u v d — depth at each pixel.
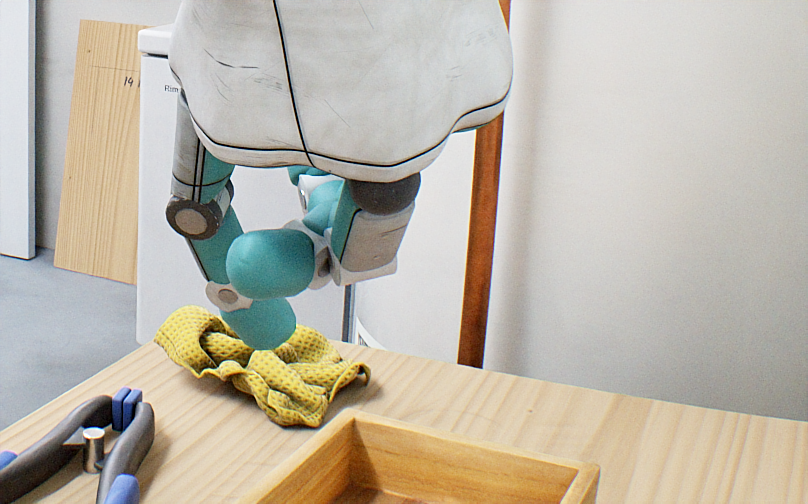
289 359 0.806
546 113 0.918
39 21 3.806
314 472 0.606
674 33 0.869
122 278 3.563
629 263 0.897
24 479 0.641
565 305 0.922
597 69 0.893
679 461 0.674
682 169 0.879
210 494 0.655
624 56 0.883
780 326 0.902
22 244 3.740
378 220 0.306
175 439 0.725
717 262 0.885
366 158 0.290
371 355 0.861
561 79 0.909
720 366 0.896
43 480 0.657
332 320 2.695
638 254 0.895
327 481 0.622
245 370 0.755
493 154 0.899
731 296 0.888
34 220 3.753
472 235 0.912
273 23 0.292
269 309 0.390
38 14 3.805
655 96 0.878
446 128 0.295
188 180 0.363
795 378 0.921
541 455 0.591
